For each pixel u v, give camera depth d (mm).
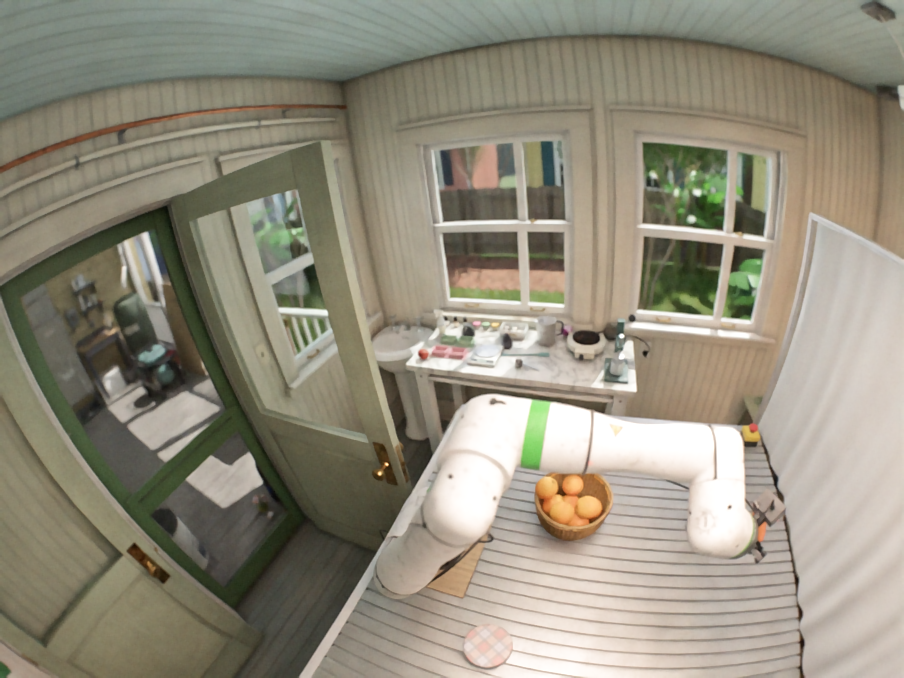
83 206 710
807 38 538
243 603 1495
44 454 546
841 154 914
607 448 531
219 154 1223
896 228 753
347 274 932
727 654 476
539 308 2158
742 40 853
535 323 2135
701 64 1104
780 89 953
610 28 1127
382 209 2192
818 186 1082
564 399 2373
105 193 780
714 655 492
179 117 951
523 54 1433
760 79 986
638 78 1286
